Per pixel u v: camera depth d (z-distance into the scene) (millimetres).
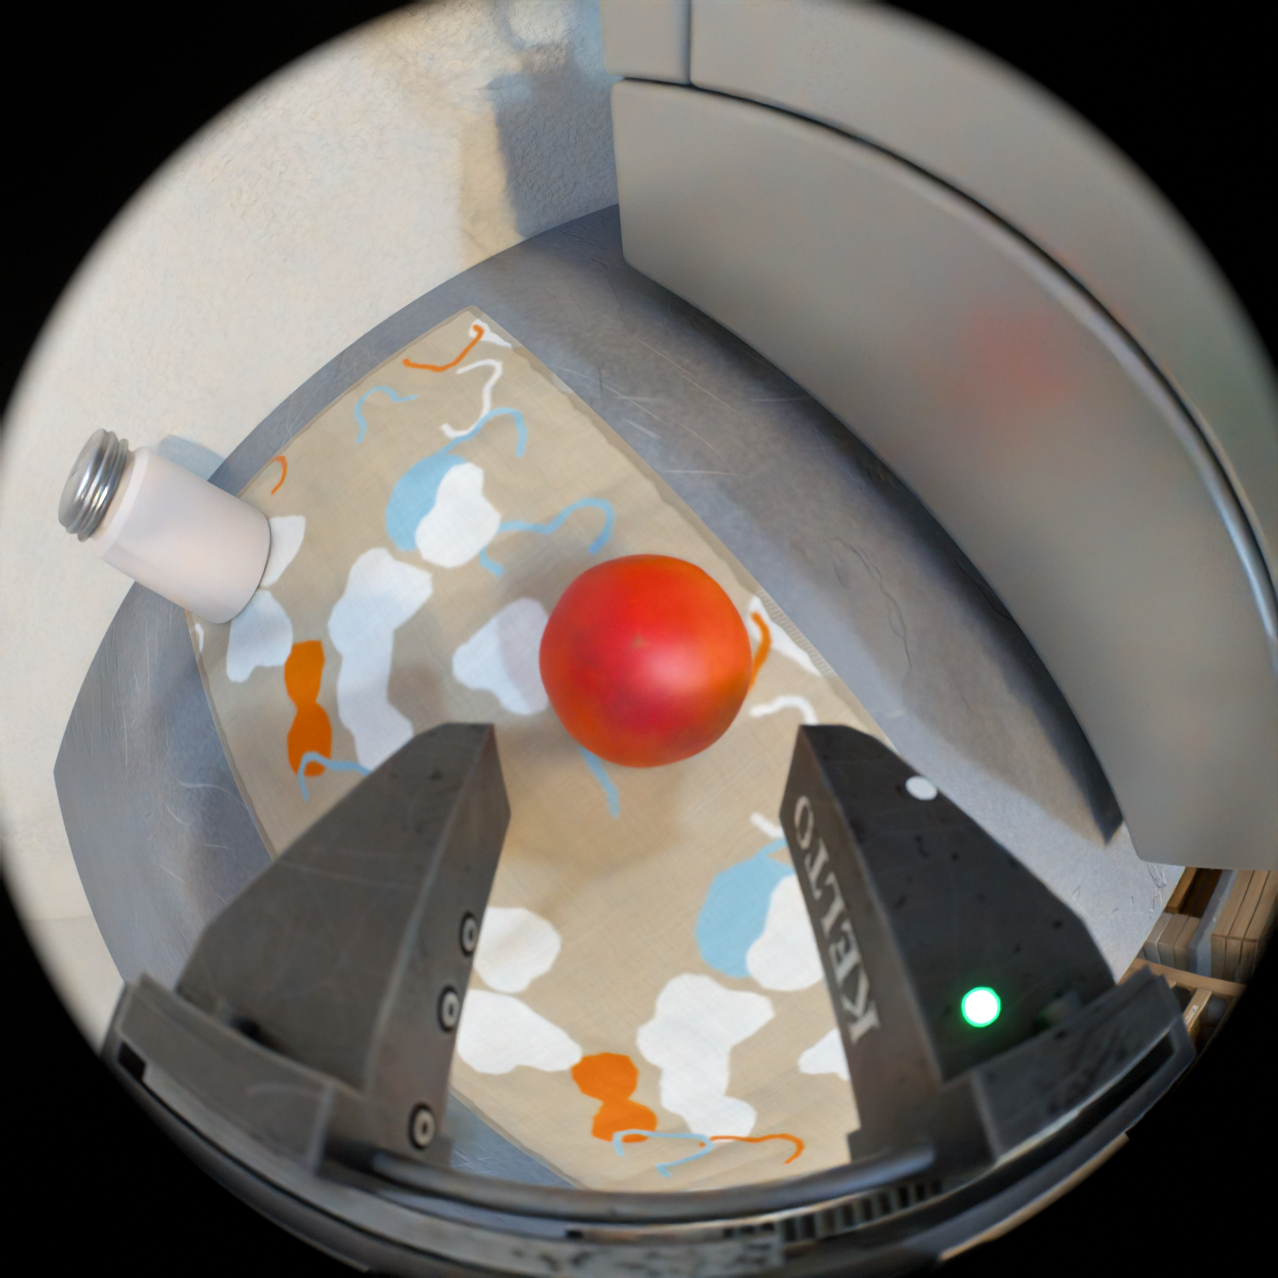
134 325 81
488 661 159
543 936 139
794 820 91
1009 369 83
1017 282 62
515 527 169
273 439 188
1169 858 94
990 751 148
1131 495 70
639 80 78
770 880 141
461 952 63
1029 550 115
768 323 145
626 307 194
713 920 139
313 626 164
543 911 141
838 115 55
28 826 118
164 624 169
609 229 212
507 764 151
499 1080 125
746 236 117
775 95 59
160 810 148
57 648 133
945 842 62
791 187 88
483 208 179
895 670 155
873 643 157
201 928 135
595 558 165
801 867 84
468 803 74
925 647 156
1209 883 644
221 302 118
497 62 86
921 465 136
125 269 51
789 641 157
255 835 147
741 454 174
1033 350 72
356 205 129
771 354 158
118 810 146
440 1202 101
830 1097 119
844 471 172
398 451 179
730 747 151
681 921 139
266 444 188
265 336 156
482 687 157
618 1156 115
